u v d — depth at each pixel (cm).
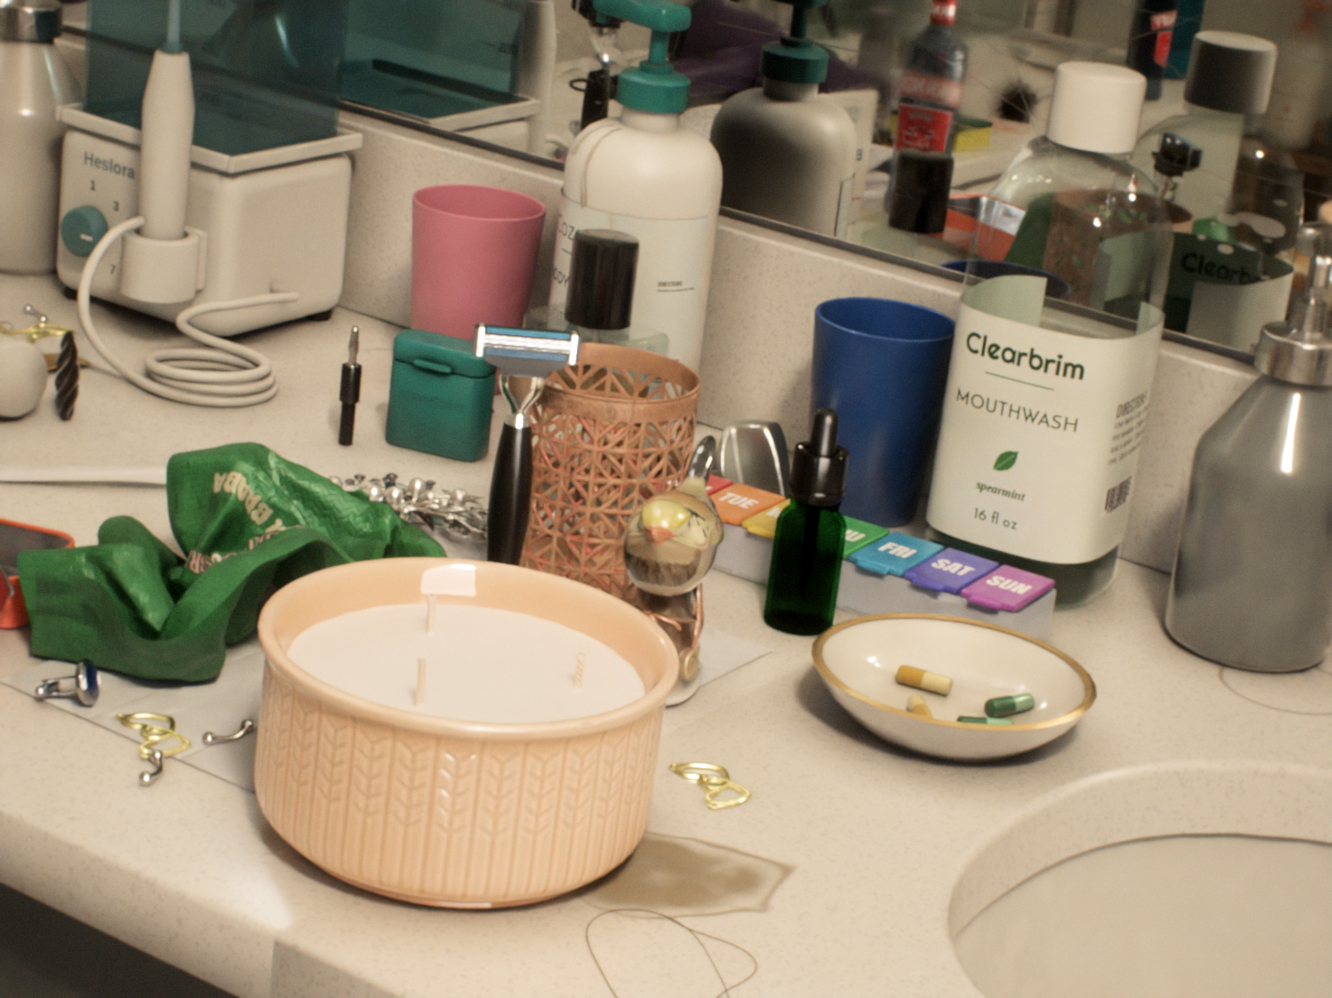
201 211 147.2
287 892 96.6
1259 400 122.8
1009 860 108.9
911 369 132.5
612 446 118.5
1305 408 122.0
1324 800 116.2
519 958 94.3
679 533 109.6
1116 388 125.3
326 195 152.1
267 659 97.4
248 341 151.2
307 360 149.4
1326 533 122.4
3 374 134.4
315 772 95.5
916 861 104.1
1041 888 112.5
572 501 119.3
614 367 125.0
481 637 103.1
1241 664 124.2
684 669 113.1
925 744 110.9
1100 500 127.2
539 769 94.3
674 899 99.2
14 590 113.2
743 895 100.2
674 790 107.2
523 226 144.0
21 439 133.7
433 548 117.3
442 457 138.0
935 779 110.8
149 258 144.7
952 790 110.0
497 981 92.8
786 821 105.9
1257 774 115.8
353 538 116.4
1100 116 123.6
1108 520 128.4
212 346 145.7
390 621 103.4
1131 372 125.9
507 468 117.1
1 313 150.8
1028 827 109.5
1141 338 125.7
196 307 145.0
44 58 155.2
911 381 132.8
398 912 96.2
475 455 137.7
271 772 97.6
